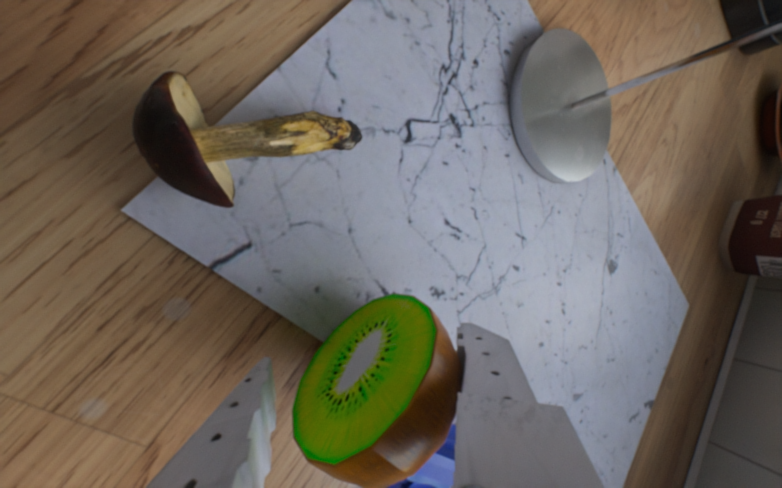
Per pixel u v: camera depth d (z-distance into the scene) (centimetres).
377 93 11.5
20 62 7.3
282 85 9.9
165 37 8.6
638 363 22.1
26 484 7.6
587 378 19.0
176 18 8.7
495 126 14.4
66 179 7.7
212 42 9.1
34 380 7.6
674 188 24.3
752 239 27.2
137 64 8.3
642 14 20.9
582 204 18.0
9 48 7.2
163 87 5.8
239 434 5.6
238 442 5.4
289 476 10.7
